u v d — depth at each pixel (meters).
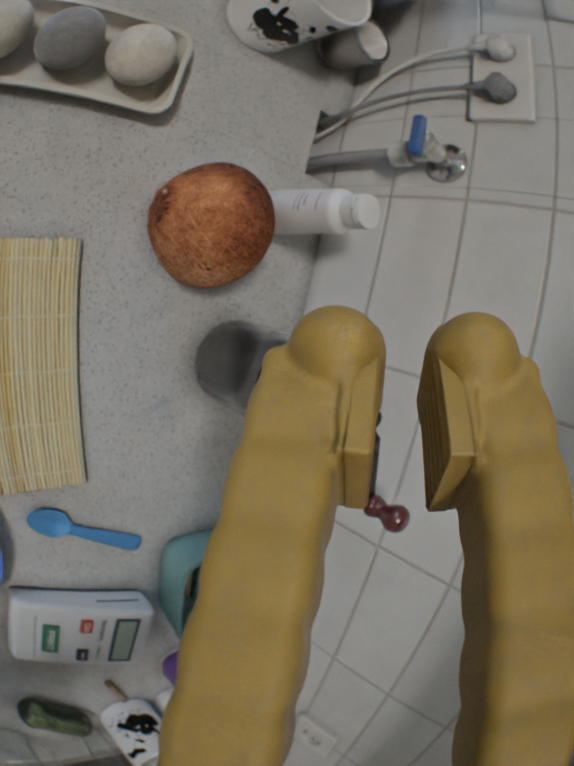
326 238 0.534
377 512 0.373
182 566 0.454
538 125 0.329
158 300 0.412
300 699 0.527
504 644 0.060
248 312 0.497
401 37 0.442
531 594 0.065
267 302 0.513
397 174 0.459
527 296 0.355
